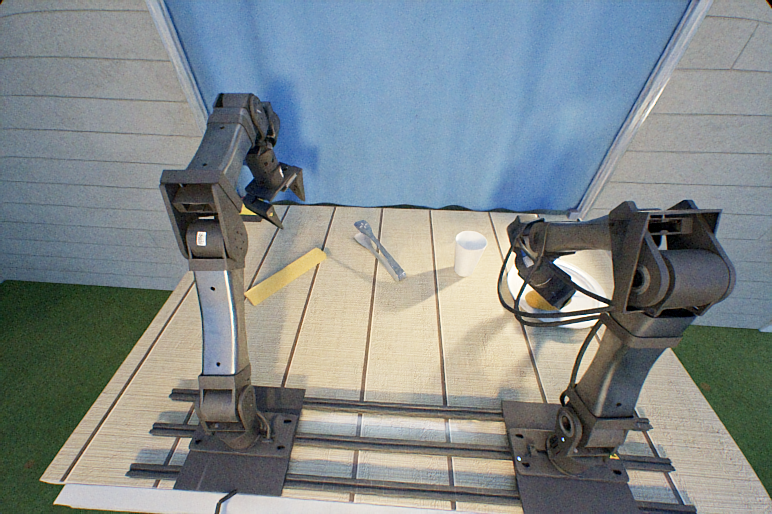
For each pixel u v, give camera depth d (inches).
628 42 30.55
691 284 12.57
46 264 69.07
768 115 37.00
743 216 46.66
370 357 28.47
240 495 21.24
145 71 39.08
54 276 72.06
